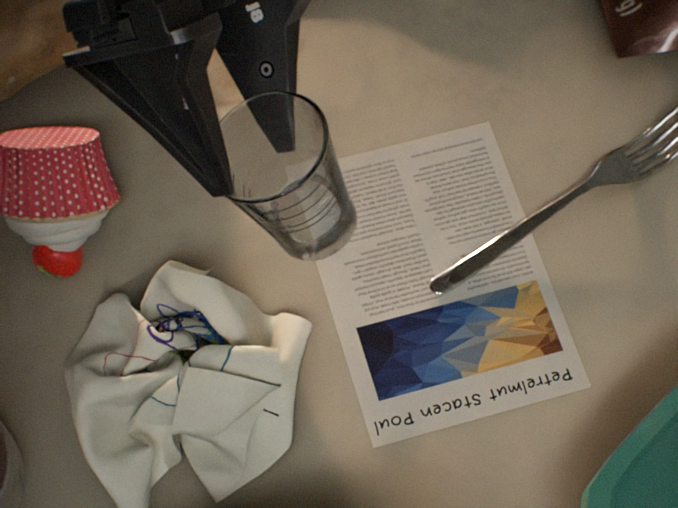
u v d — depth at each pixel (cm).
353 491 64.4
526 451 65.5
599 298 69.1
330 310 68.4
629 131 73.4
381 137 72.8
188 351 65.4
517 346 67.8
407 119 73.3
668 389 67.1
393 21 76.0
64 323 67.6
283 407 64.0
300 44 75.2
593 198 71.6
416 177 71.8
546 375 67.2
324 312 68.3
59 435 65.1
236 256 69.5
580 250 70.3
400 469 64.9
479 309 68.6
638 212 71.3
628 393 66.9
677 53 75.7
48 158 63.6
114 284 68.6
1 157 64.4
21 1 69.4
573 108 74.0
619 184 70.9
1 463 60.2
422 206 71.1
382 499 64.3
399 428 65.8
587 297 69.1
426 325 68.2
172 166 71.7
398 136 72.9
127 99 50.4
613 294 69.2
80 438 61.1
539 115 73.7
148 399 61.4
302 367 67.0
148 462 62.3
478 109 73.7
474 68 74.9
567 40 75.8
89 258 69.2
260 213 53.5
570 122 73.6
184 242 69.8
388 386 66.7
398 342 67.7
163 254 69.4
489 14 76.4
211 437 62.9
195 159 52.2
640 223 71.0
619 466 58.9
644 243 70.5
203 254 69.5
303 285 68.9
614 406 66.6
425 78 74.5
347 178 71.6
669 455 59.5
